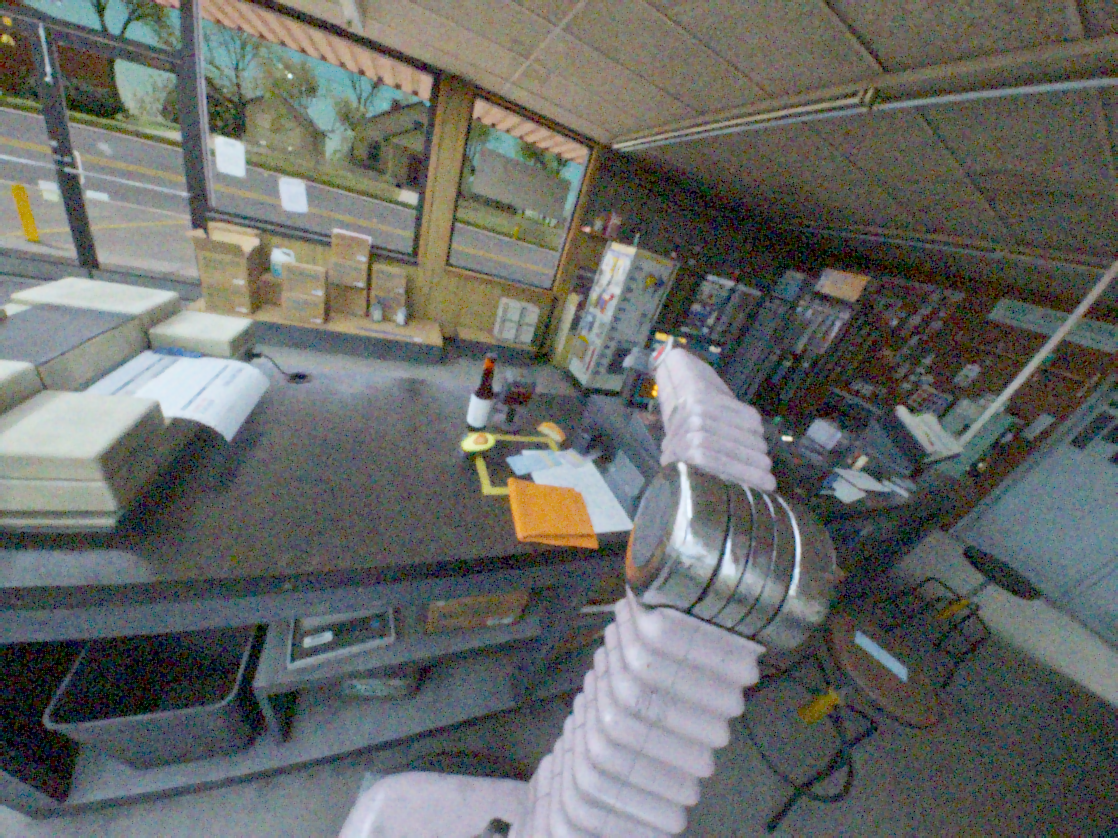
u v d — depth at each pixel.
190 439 0.647
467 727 1.128
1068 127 1.194
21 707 0.641
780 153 2.463
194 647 0.892
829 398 4.454
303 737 0.920
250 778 0.849
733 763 1.233
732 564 0.188
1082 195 1.537
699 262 4.862
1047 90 0.990
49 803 0.638
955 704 1.691
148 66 2.370
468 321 4.242
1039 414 3.051
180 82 2.476
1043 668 2.095
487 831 0.298
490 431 0.995
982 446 3.105
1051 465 3.011
